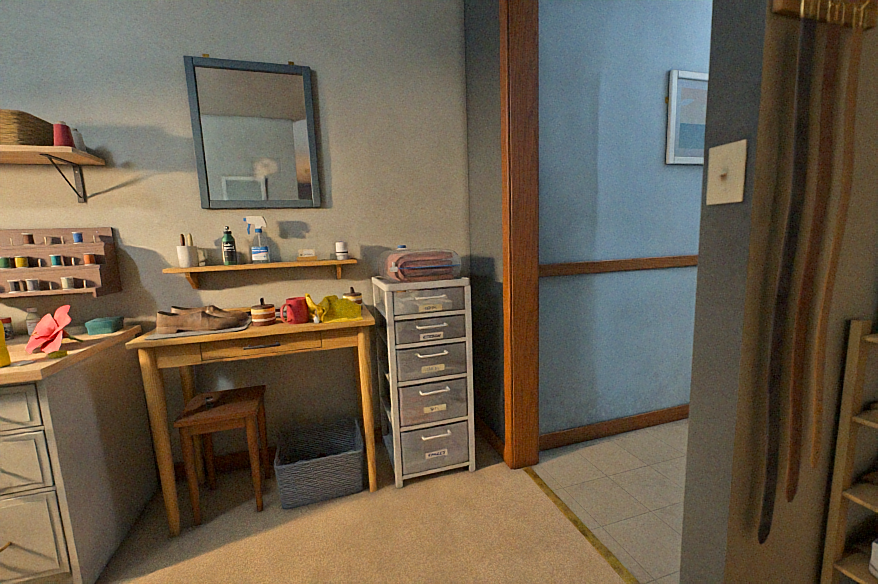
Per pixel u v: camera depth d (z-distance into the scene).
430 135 1.895
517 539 1.325
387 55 1.790
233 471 1.795
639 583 1.137
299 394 1.859
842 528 0.856
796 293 0.763
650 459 1.761
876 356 0.871
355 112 1.778
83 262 1.465
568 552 1.262
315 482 1.539
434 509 1.489
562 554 1.255
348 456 1.562
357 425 1.791
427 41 1.836
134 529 1.443
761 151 0.688
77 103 1.475
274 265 1.640
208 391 1.737
